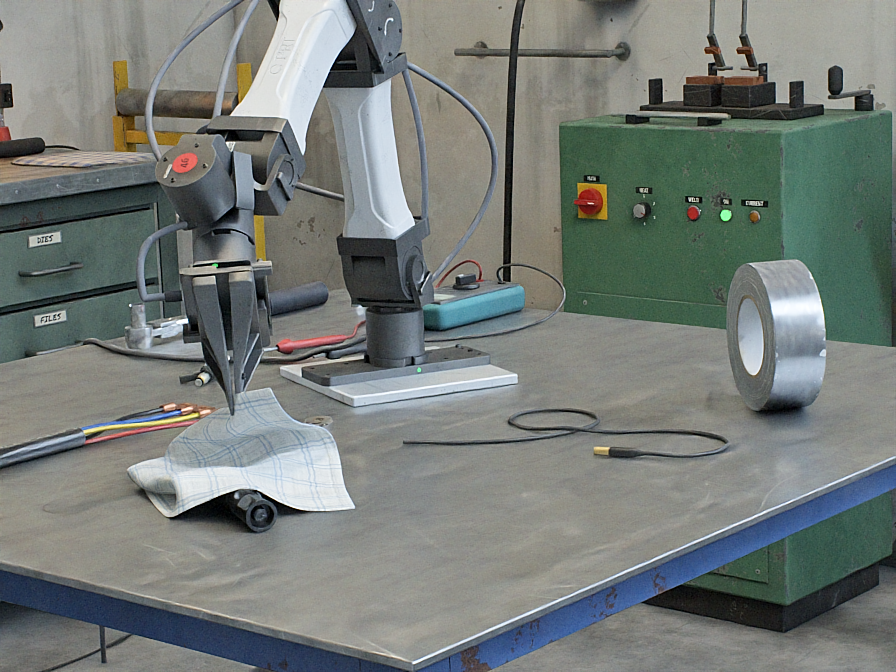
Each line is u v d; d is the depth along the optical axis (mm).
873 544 4246
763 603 4071
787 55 4399
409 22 5024
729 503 1805
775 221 3895
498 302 2680
